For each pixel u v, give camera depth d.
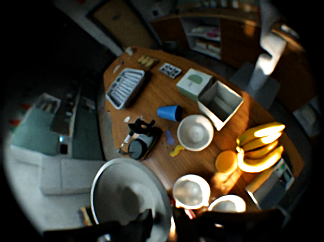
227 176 0.234
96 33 1.182
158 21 1.348
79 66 3.733
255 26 0.291
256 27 0.291
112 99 0.666
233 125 0.276
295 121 0.397
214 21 0.905
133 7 1.071
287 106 0.460
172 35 1.557
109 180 0.110
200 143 0.292
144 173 0.094
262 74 0.234
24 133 0.484
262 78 0.249
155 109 0.475
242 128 0.254
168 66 0.514
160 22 1.348
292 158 0.096
